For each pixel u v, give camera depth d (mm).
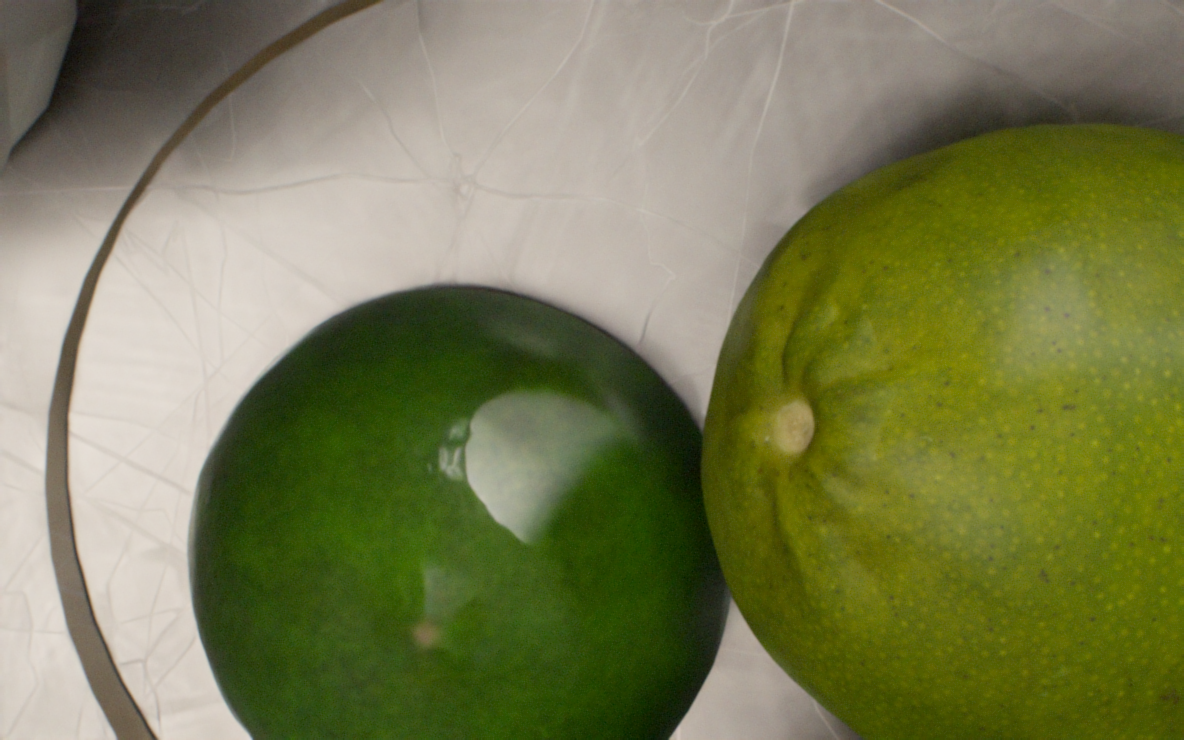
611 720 263
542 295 275
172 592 283
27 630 285
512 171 273
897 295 220
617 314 275
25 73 238
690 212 273
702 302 275
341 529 255
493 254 274
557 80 270
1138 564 217
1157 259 220
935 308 219
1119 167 227
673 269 274
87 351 278
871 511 219
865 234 226
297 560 256
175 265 276
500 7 269
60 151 274
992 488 215
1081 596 217
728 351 235
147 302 277
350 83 271
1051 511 215
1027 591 217
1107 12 267
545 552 254
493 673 255
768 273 233
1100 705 223
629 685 262
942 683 224
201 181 274
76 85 272
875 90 269
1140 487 215
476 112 271
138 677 285
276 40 270
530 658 256
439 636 251
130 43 271
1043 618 218
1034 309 217
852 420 218
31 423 280
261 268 276
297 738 264
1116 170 226
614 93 271
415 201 274
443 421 256
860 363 220
